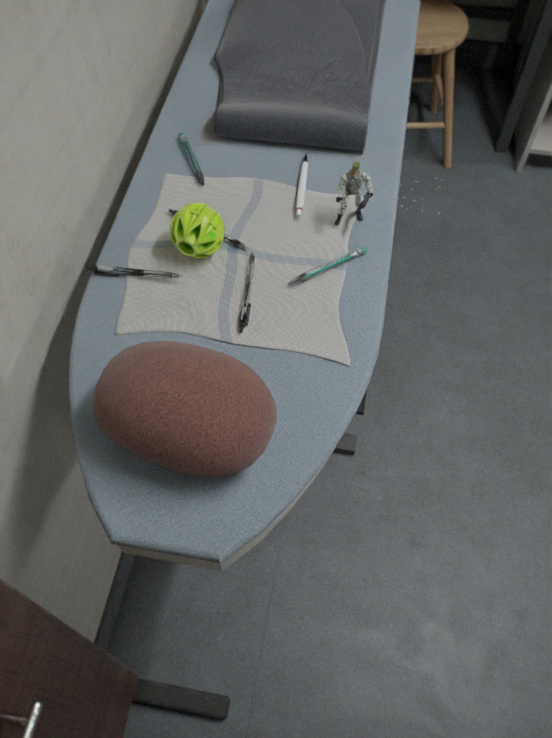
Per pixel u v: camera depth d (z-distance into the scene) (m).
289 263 0.903
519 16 2.380
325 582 1.555
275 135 1.010
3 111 0.752
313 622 1.507
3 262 0.800
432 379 1.853
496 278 2.049
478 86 2.564
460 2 2.435
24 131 0.803
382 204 0.964
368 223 0.944
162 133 1.050
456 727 1.394
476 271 2.064
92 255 1.067
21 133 0.797
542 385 1.842
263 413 0.699
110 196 1.105
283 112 1.007
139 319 0.853
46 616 0.792
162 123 1.063
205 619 1.511
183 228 0.851
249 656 1.469
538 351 1.903
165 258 0.909
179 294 0.874
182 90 1.109
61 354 1.006
